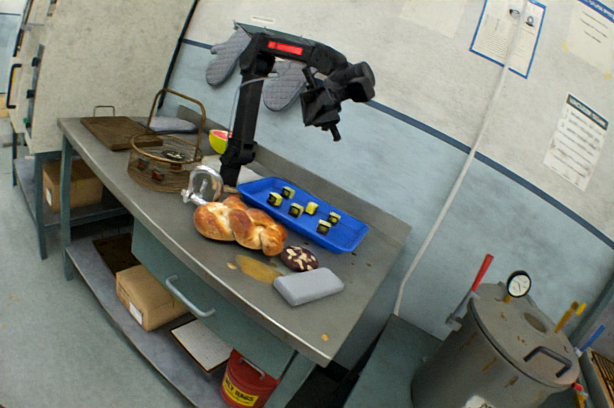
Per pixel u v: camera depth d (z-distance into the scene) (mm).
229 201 696
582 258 769
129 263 1202
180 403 909
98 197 1466
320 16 1080
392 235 1055
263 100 1192
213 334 1073
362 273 760
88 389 747
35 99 826
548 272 841
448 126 952
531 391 427
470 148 929
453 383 563
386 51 999
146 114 1414
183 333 1012
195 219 631
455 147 952
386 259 884
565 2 643
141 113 1382
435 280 1046
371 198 1113
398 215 1077
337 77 645
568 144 753
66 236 1054
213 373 911
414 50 954
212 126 1337
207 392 827
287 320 512
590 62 652
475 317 580
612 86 624
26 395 547
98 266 1089
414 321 1102
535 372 410
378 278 765
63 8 724
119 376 878
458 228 986
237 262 611
